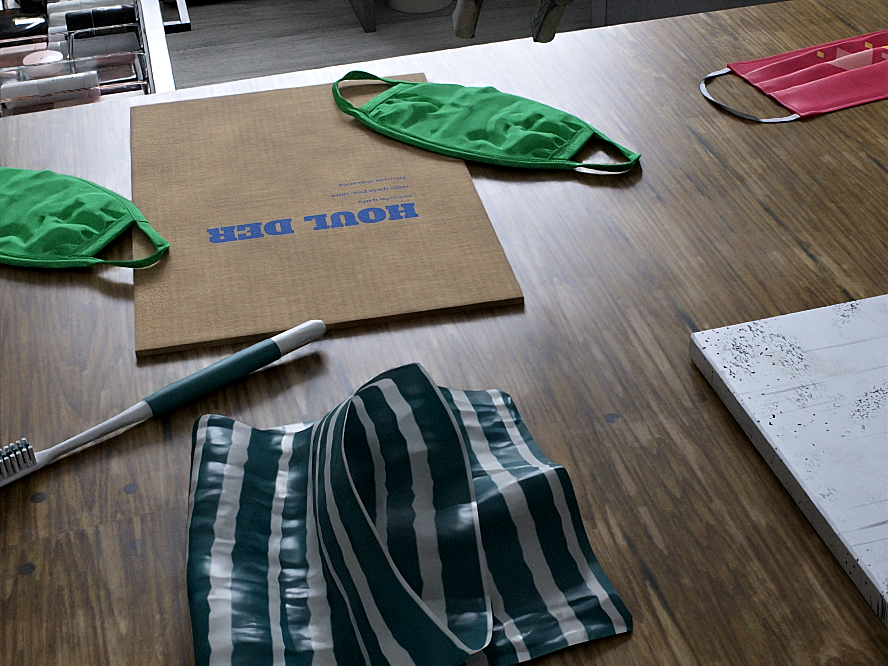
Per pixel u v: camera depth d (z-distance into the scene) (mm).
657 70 987
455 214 824
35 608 579
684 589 576
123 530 616
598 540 601
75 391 701
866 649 545
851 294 749
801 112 921
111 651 558
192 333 733
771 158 876
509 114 913
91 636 565
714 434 657
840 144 888
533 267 781
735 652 547
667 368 700
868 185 844
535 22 843
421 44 3041
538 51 1021
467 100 928
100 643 562
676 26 1050
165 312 750
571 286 764
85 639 564
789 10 1069
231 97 965
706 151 886
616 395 684
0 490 641
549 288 763
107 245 817
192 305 754
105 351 729
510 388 691
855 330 694
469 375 701
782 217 817
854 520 583
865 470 608
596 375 698
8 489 641
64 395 699
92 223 820
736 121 919
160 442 666
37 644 562
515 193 850
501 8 3193
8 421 683
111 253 809
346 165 878
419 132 902
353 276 772
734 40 1026
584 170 871
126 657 555
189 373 711
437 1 3178
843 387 657
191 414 683
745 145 891
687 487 627
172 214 835
